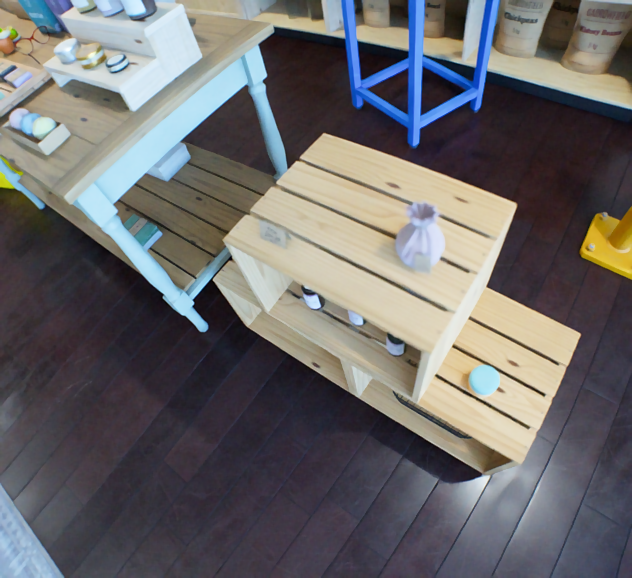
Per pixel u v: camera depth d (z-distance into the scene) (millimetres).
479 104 1846
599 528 991
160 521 1204
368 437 1238
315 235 787
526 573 972
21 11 1402
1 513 1289
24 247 1981
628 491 1019
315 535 1118
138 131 847
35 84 1042
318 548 1098
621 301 1294
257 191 1528
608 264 1342
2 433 1455
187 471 1275
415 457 1182
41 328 1684
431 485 1133
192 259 1418
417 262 676
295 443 1268
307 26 2375
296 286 1111
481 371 867
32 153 889
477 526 1052
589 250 1369
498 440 834
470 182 1669
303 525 1138
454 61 1962
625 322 1255
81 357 1569
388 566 1043
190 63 940
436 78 2073
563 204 1535
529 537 1012
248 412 1345
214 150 2061
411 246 667
